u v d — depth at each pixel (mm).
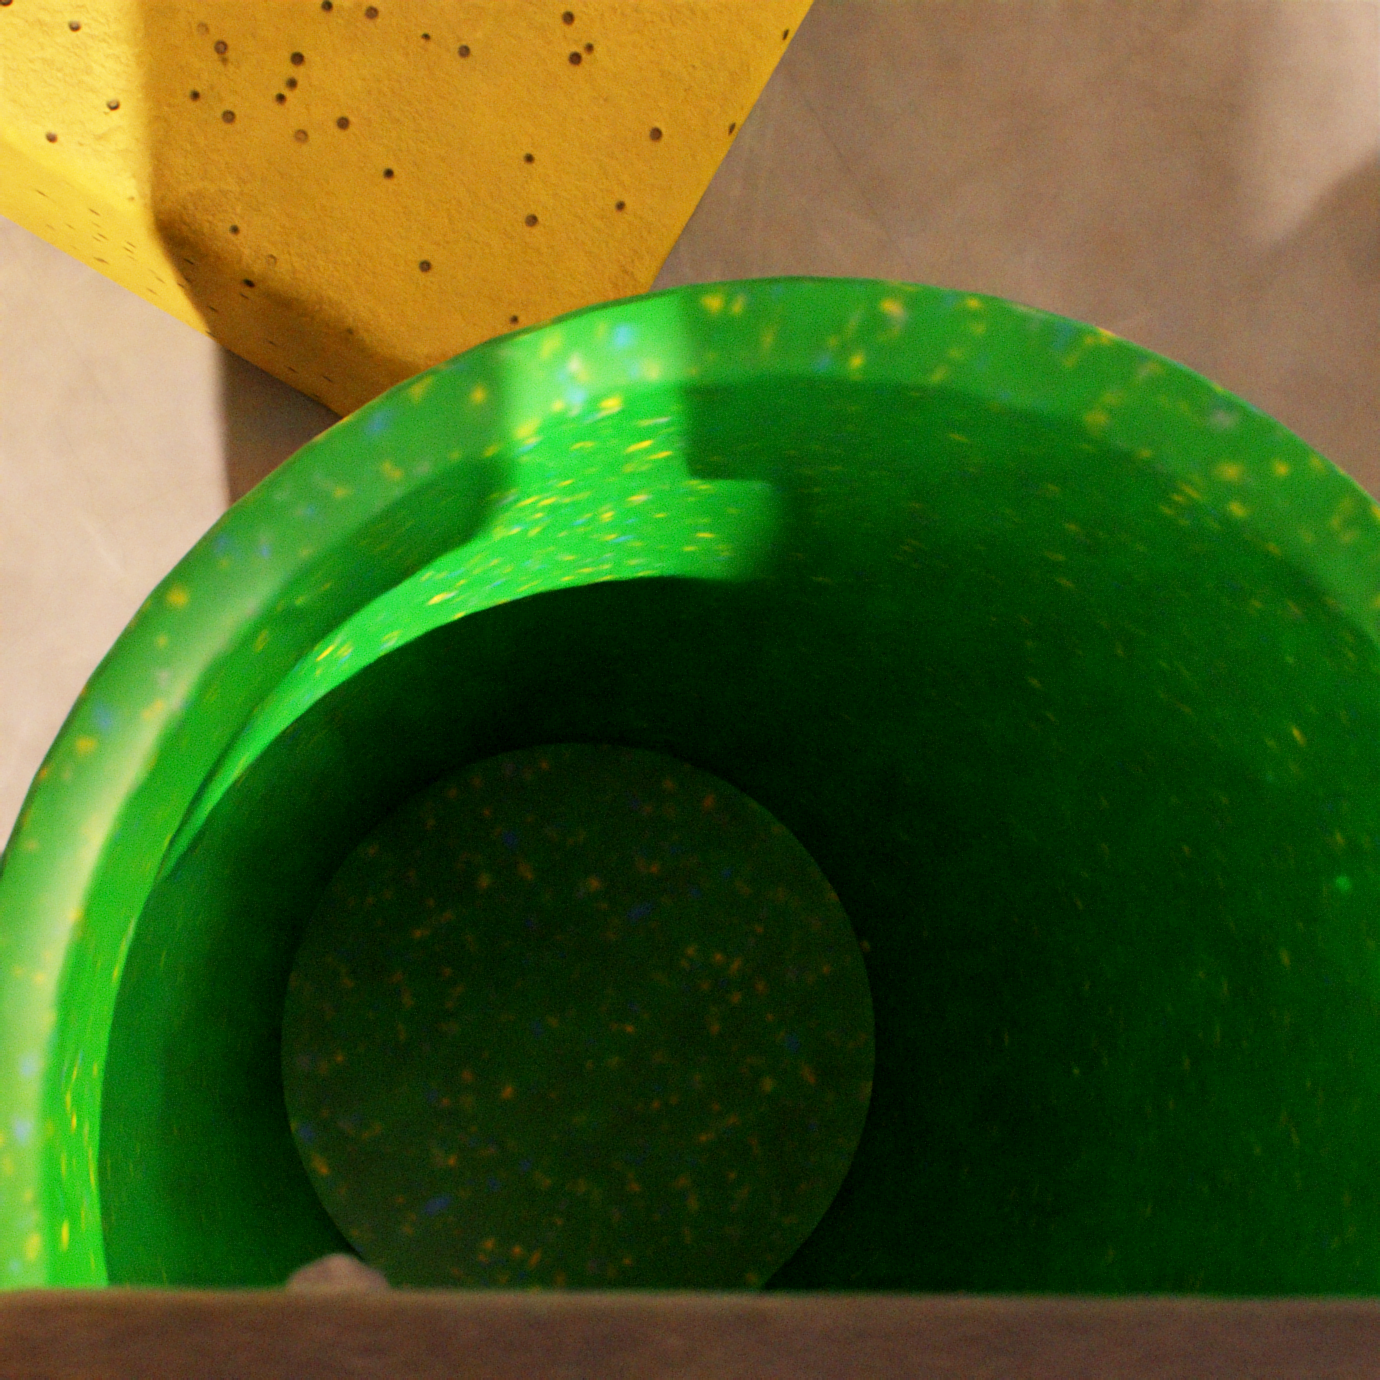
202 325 260
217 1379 60
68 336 265
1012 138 278
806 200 275
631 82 237
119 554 265
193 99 233
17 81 231
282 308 235
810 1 242
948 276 276
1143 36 280
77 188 234
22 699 263
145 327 266
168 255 239
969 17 278
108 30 232
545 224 236
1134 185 279
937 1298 64
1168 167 280
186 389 266
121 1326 62
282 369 260
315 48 234
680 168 238
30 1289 64
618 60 237
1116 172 279
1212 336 280
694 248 273
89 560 265
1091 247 278
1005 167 277
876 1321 63
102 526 265
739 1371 60
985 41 278
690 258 273
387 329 234
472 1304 63
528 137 236
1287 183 281
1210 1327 62
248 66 233
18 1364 60
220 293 242
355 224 234
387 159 234
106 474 265
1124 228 279
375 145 234
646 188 237
